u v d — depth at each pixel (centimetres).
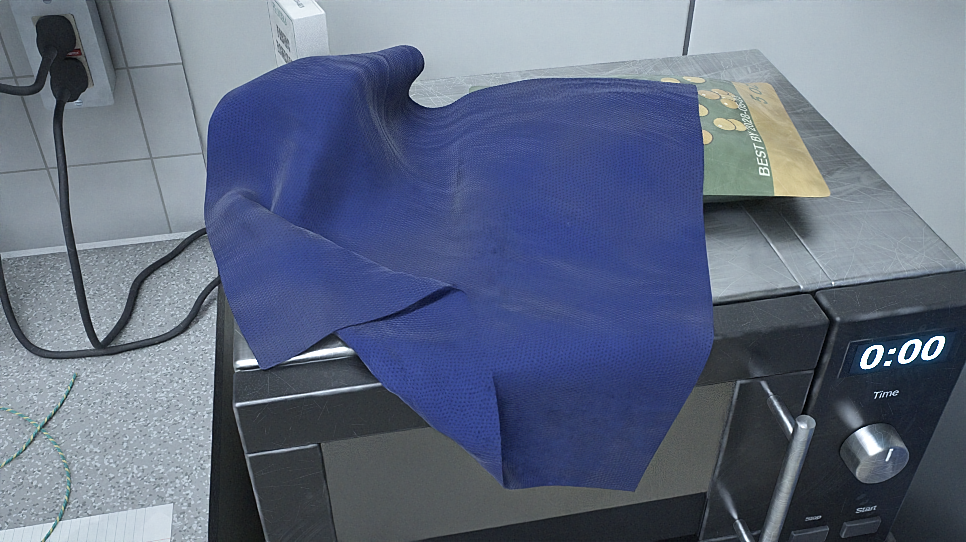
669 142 64.9
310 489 58.1
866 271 61.4
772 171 65.0
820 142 74.1
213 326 89.8
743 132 67.0
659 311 58.1
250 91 65.0
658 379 57.1
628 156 64.4
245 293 59.3
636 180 64.2
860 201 67.7
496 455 54.5
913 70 108.0
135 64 88.3
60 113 77.5
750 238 64.2
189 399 82.4
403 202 67.4
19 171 92.8
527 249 62.3
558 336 56.2
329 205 64.7
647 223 63.3
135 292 92.6
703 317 57.8
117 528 71.9
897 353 61.0
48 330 89.4
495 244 62.2
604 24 96.6
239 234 62.5
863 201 67.7
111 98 85.3
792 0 99.2
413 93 80.4
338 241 63.7
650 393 57.7
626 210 63.6
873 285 60.6
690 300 59.0
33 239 97.8
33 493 74.5
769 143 66.8
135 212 98.2
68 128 91.0
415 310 58.0
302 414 53.9
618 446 60.2
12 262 97.5
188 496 74.2
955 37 106.3
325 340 56.3
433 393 53.6
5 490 74.7
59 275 95.9
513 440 58.4
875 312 58.6
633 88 69.9
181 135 93.8
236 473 91.3
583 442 59.4
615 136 65.4
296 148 63.6
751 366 59.1
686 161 64.5
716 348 57.4
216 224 64.6
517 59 97.1
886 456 64.4
